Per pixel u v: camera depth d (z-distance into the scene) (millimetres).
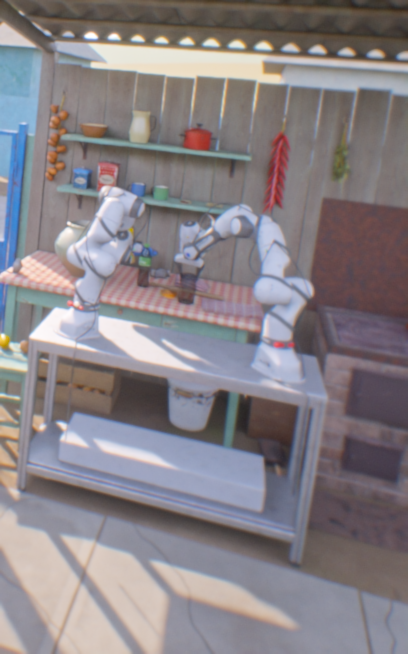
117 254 3387
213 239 3145
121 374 4297
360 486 3220
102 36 4145
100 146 4183
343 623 2416
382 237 3713
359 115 3691
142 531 2823
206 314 3394
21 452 2995
